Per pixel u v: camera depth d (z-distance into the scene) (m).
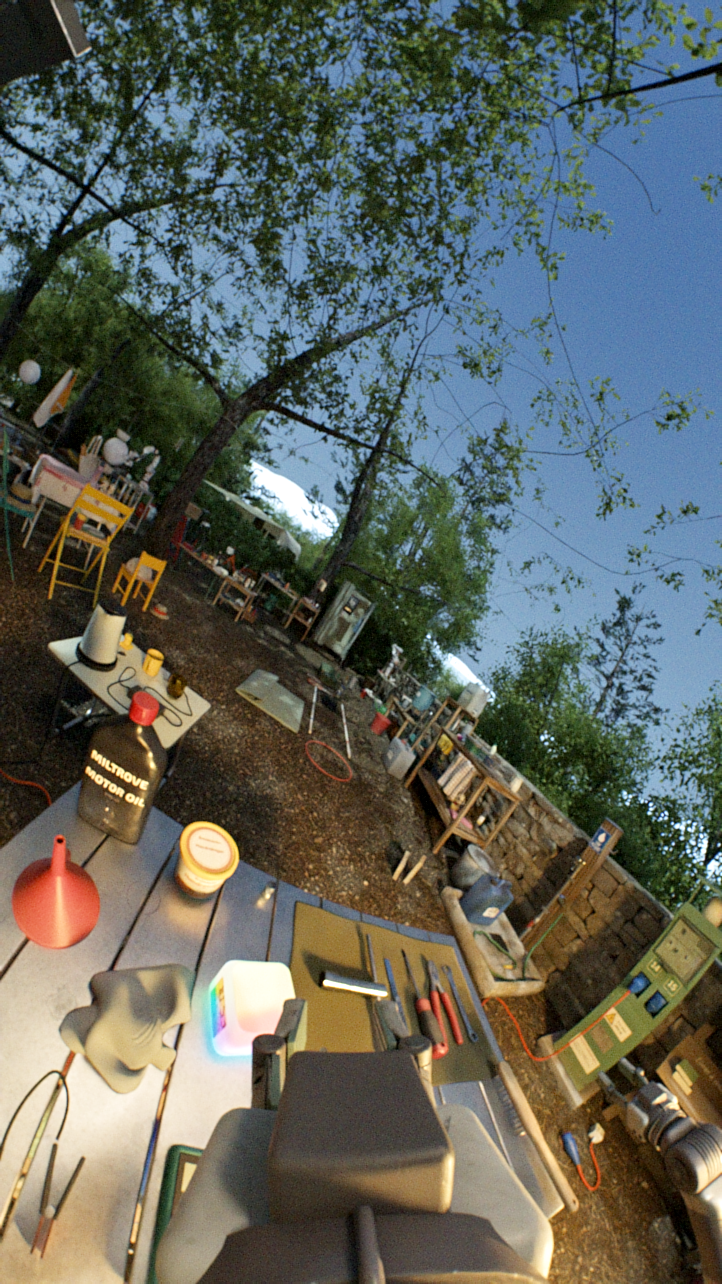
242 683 2.705
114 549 3.068
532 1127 0.163
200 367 3.524
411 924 1.389
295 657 5.287
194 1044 0.173
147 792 0.326
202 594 4.463
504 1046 0.810
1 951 0.097
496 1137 0.164
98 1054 0.093
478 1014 0.401
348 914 0.511
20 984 0.092
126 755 0.304
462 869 2.007
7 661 0.814
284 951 0.361
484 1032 0.358
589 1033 0.731
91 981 0.146
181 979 0.219
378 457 7.399
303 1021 0.096
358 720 4.495
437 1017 0.357
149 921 0.265
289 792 1.839
